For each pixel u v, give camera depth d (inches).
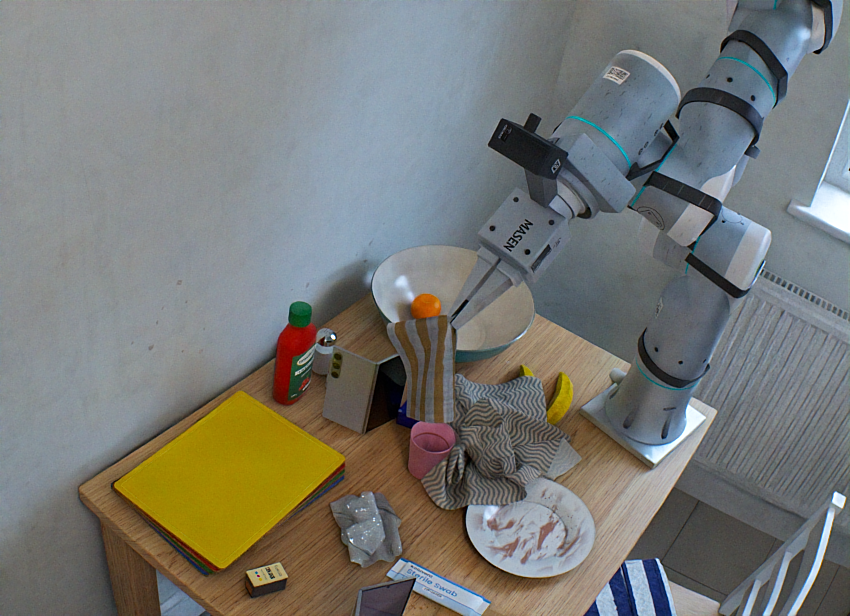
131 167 43.15
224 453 50.74
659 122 39.68
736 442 80.21
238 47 46.01
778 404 75.70
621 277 87.17
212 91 45.79
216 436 51.82
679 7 74.60
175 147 45.23
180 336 52.24
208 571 43.55
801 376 73.59
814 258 72.83
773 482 78.30
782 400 75.30
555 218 38.28
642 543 82.24
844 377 70.24
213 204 49.74
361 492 50.70
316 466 50.90
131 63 40.34
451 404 38.13
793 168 71.98
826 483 73.63
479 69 69.98
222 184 49.67
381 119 60.87
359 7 53.30
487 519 49.31
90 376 46.76
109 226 43.51
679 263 50.95
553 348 64.34
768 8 47.02
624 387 57.03
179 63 42.95
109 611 58.48
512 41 72.90
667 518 85.40
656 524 84.63
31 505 46.49
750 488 80.12
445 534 48.50
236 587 43.39
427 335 38.74
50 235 40.37
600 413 57.89
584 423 57.75
